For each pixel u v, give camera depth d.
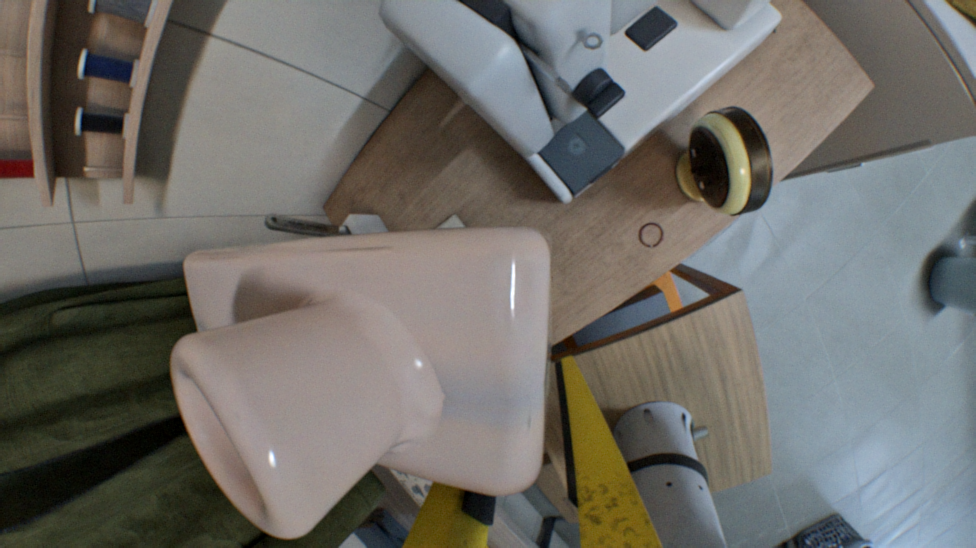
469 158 0.410
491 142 0.391
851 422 0.509
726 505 0.795
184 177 0.289
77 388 0.164
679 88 0.222
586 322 0.365
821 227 0.592
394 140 0.466
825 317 0.602
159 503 0.184
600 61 0.134
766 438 0.307
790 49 0.181
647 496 0.255
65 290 0.211
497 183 0.396
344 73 0.341
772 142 0.223
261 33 0.218
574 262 0.363
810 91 0.181
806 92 0.184
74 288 0.225
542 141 0.199
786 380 0.689
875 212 0.454
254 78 0.259
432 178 0.442
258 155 0.360
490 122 0.147
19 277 0.135
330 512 0.325
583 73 0.138
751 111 0.229
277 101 0.309
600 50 0.123
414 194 0.460
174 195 0.295
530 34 0.099
